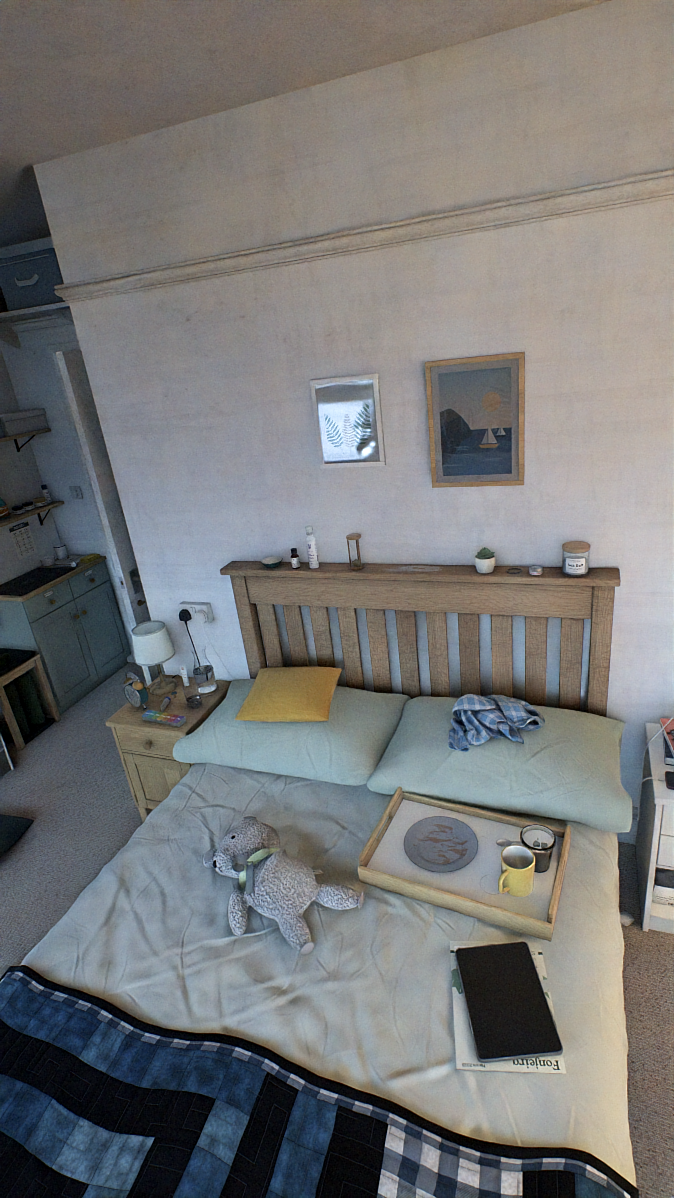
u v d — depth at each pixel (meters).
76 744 3.435
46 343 3.506
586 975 1.355
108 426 2.446
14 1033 1.373
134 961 1.512
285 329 2.045
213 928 1.581
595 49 1.503
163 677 2.841
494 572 2.044
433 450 2.020
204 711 2.530
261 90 1.728
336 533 2.289
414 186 1.752
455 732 1.955
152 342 2.231
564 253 1.693
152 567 2.665
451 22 1.472
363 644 2.448
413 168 1.735
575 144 1.590
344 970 1.437
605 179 1.598
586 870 1.612
